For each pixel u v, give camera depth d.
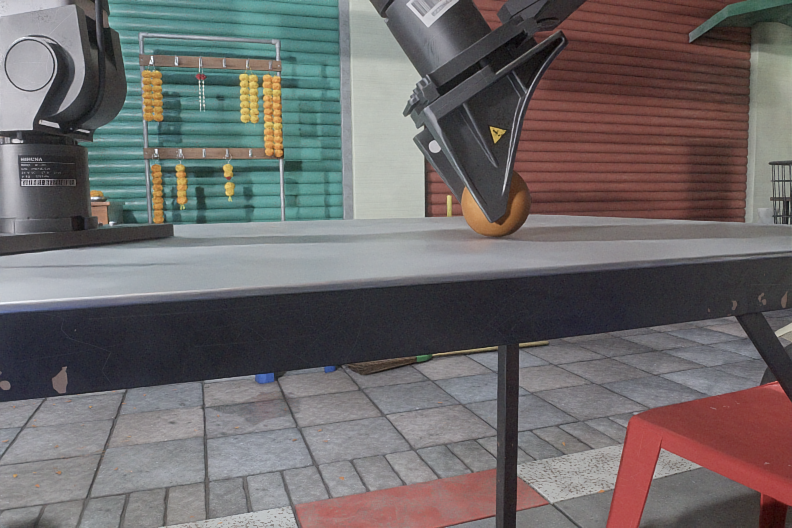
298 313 0.206
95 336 0.182
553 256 0.278
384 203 3.884
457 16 0.369
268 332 0.202
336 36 3.733
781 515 1.060
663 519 1.317
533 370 2.518
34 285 0.205
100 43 0.363
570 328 0.249
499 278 0.231
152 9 3.365
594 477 1.532
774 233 0.420
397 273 0.224
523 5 0.387
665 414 0.839
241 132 3.608
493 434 1.843
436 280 0.221
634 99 4.540
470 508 1.392
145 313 0.187
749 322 0.372
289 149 3.719
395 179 3.892
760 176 4.980
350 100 3.778
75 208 0.387
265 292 0.198
